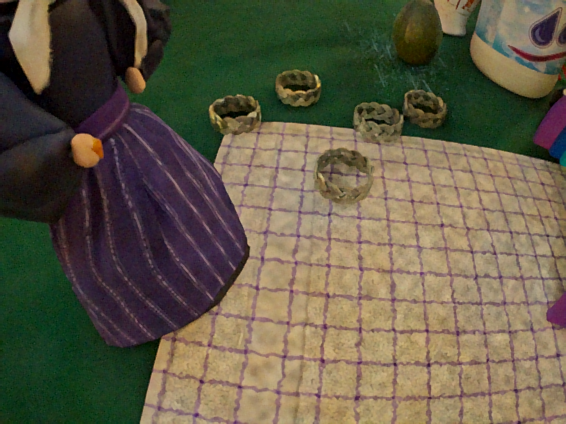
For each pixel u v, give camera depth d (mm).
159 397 195
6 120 89
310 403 196
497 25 394
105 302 174
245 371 209
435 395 194
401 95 412
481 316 228
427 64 474
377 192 303
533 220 285
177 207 180
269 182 310
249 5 610
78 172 109
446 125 377
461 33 560
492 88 446
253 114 343
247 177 313
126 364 211
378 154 335
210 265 213
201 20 562
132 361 213
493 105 415
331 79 430
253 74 434
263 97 400
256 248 267
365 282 249
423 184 311
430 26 404
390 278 250
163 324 204
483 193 306
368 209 291
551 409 177
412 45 426
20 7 80
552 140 344
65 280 249
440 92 424
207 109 385
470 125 381
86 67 121
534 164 337
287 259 261
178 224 183
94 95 131
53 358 208
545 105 434
